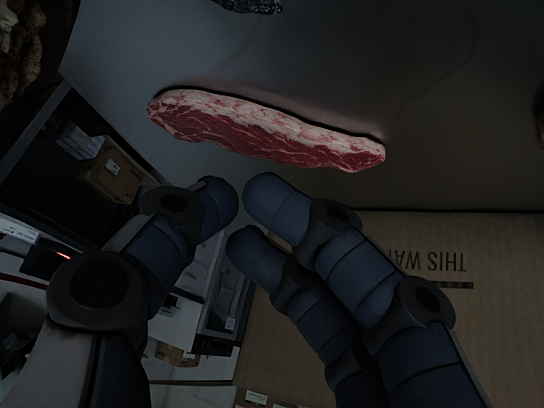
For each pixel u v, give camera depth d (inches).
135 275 2.14
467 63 3.99
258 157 7.28
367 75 4.84
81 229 68.80
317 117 6.12
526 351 5.58
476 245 7.30
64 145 58.23
